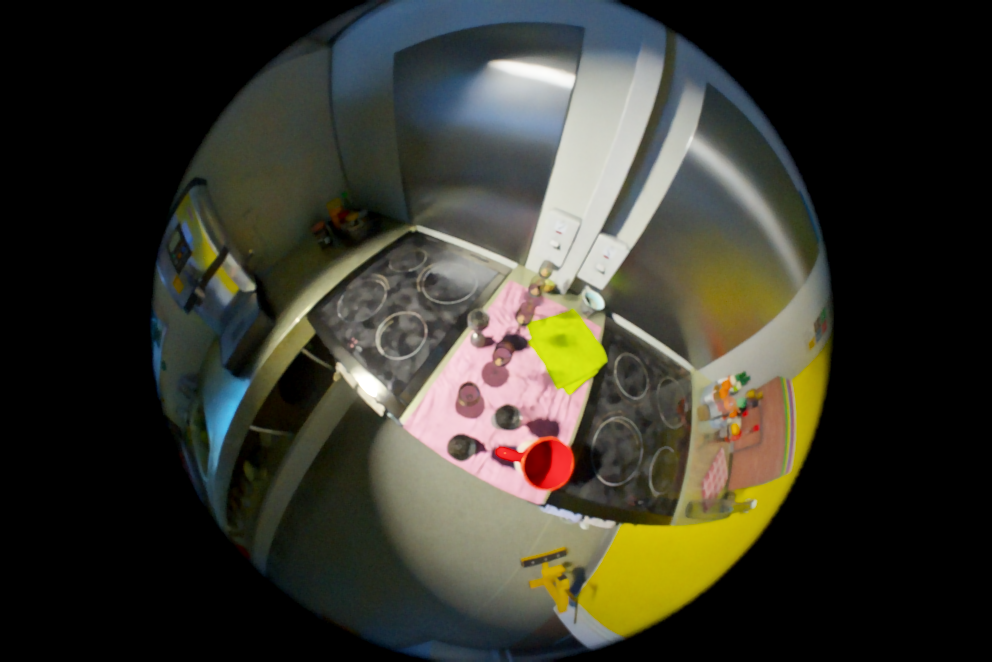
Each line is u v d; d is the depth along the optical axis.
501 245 0.623
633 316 0.529
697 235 0.254
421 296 0.539
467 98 0.276
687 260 0.309
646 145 0.204
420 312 0.507
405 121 0.372
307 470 0.638
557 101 0.220
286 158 0.327
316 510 0.529
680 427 0.362
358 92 0.272
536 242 0.553
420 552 0.567
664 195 0.254
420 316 0.499
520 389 0.406
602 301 0.516
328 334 0.427
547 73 0.169
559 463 0.267
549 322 0.513
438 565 0.523
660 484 0.269
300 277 0.524
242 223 0.286
